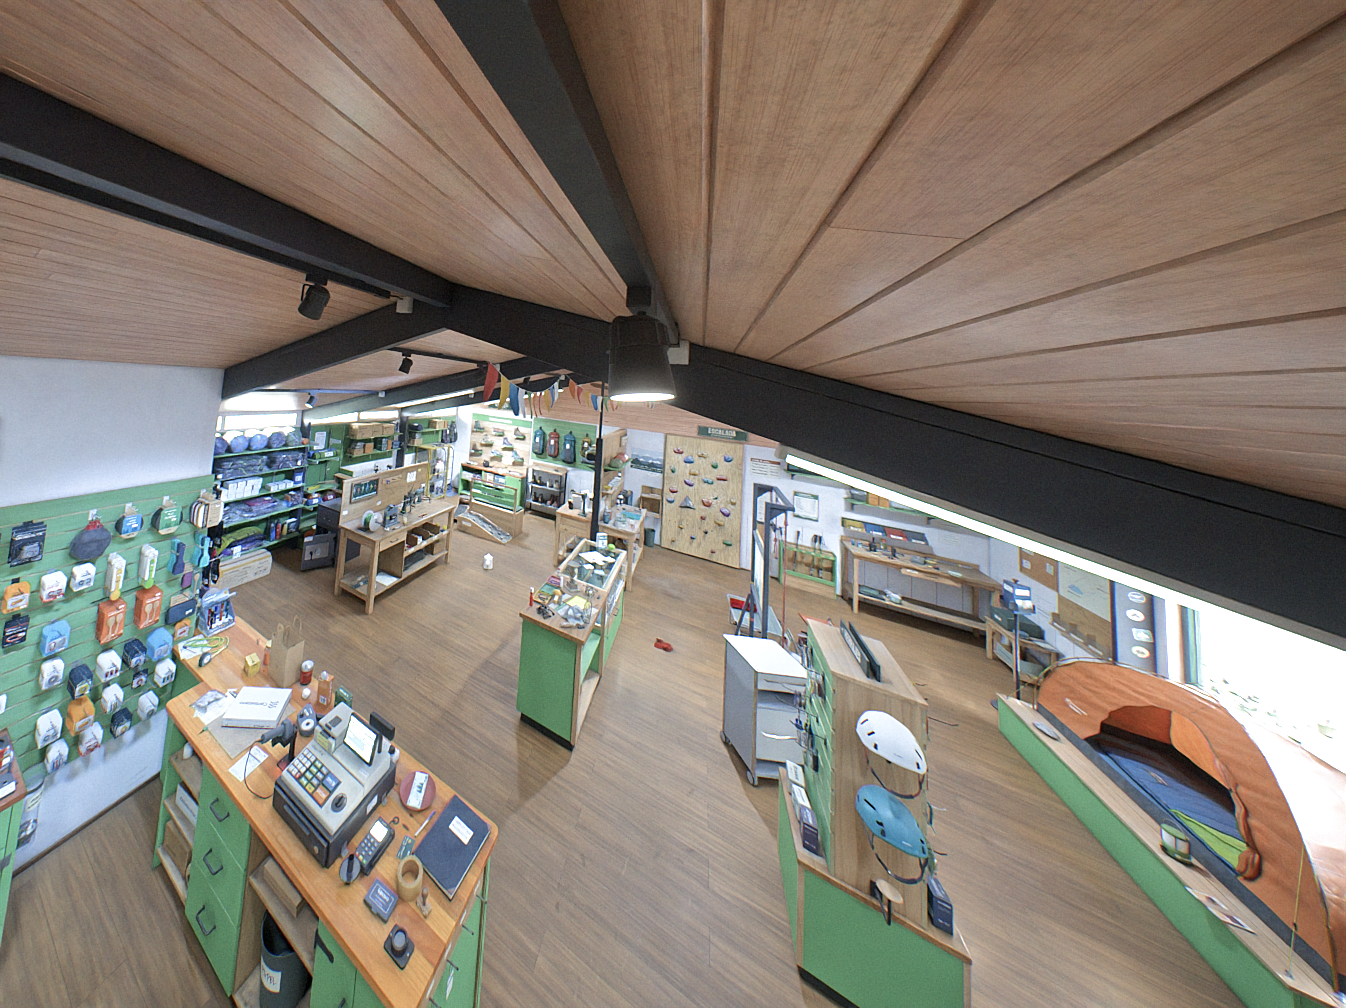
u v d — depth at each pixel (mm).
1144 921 2315
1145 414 524
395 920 1428
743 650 3191
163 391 2589
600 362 1417
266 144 577
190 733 2063
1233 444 532
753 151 251
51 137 696
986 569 5280
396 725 3170
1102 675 3100
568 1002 1821
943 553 5500
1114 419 595
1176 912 2298
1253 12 117
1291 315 248
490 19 159
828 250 351
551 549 6829
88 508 2276
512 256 813
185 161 874
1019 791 3069
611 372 559
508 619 4713
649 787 2849
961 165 209
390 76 298
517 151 352
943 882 2422
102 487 2341
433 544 5816
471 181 464
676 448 7322
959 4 139
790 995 1903
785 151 242
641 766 3004
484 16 158
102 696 2298
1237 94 140
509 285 1296
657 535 7443
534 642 3308
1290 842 2073
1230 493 745
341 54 294
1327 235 182
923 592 5561
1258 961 1964
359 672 3689
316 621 4368
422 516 5471
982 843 2666
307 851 1607
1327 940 1897
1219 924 2112
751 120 225
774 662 3076
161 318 1807
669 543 7245
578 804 2690
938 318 424
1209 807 2659
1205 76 137
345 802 1673
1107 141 171
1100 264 252
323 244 1195
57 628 2114
